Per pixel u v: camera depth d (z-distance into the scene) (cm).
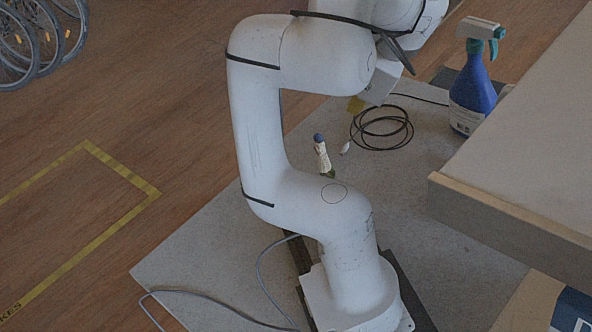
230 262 96.0
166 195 244.9
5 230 251.0
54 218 249.9
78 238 236.2
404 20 59.9
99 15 421.5
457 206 22.9
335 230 59.2
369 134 113.3
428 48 288.0
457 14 307.5
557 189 21.6
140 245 224.9
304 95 280.3
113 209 245.6
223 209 106.5
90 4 443.4
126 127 294.1
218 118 281.6
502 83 252.2
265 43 52.0
